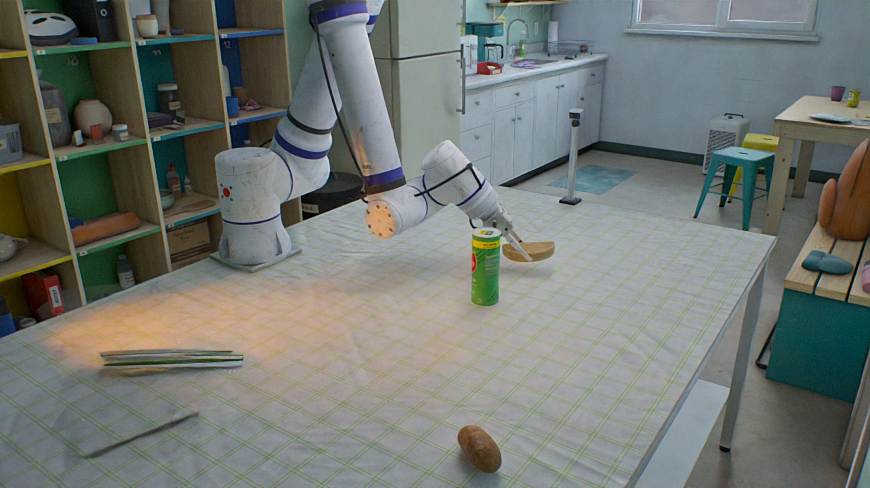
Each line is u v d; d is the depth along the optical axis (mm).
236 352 1376
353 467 1044
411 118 3757
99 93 2927
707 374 2697
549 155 5504
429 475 1025
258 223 1762
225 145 3160
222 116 3106
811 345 2515
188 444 1097
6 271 2490
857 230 2786
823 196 2888
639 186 5210
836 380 2497
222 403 1207
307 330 1462
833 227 2854
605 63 6035
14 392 1239
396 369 1311
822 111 4117
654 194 5010
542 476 1020
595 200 4881
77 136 2662
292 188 1841
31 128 2517
